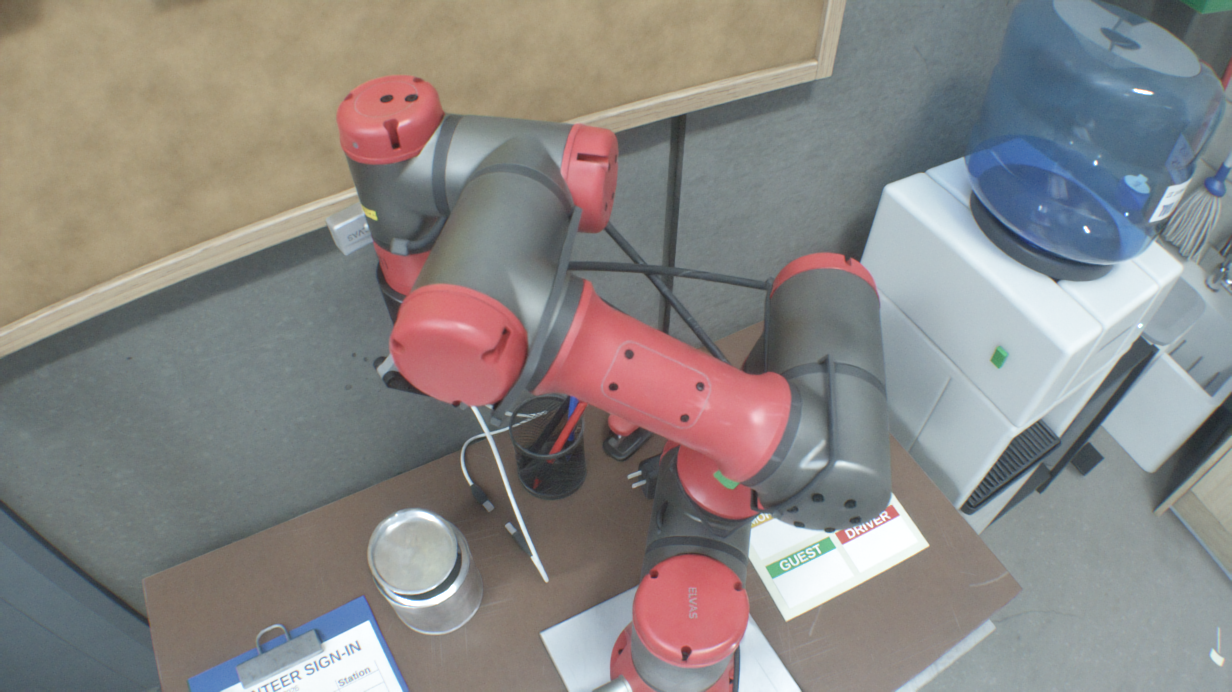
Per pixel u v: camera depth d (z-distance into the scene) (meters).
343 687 0.667
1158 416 1.578
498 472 0.851
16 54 0.349
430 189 0.402
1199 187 1.679
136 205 0.469
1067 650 1.365
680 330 0.970
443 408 0.836
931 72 0.856
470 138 0.394
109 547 0.699
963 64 0.877
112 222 0.466
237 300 0.592
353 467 0.827
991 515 1.242
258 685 0.660
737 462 0.371
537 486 0.810
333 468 0.810
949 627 0.717
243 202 0.518
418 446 0.861
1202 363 1.721
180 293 0.555
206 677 0.660
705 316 0.977
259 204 0.527
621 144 0.697
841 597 0.746
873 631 0.719
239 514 0.779
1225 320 1.614
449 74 0.538
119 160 0.439
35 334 0.474
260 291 0.599
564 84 0.597
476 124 0.400
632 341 0.351
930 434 0.963
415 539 0.700
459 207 0.361
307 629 0.707
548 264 0.348
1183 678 1.281
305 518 0.800
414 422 0.827
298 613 0.722
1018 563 1.516
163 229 0.494
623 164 0.717
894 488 0.837
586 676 0.681
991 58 0.899
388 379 0.535
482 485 0.838
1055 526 1.575
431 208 0.414
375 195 0.412
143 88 0.417
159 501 0.697
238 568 0.752
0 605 0.732
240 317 0.606
